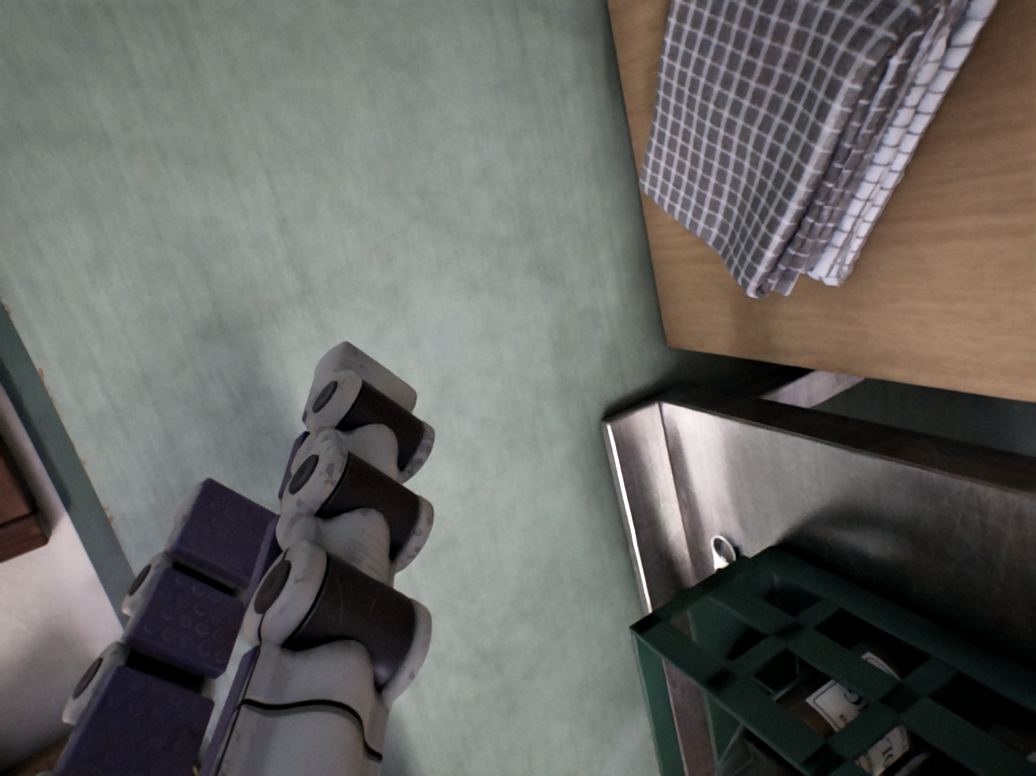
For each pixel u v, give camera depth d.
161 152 0.418
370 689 0.092
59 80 0.392
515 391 0.561
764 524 0.548
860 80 0.316
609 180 0.573
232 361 0.454
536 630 0.607
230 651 0.153
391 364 0.506
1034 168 0.337
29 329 0.401
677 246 0.565
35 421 0.409
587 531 0.619
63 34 0.390
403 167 0.489
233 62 0.429
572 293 0.573
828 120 0.333
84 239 0.407
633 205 0.589
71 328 0.410
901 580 0.449
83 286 0.410
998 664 0.401
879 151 0.364
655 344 0.624
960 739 0.365
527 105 0.527
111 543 0.437
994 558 0.390
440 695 0.570
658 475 0.626
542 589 0.604
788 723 0.389
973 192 0.360
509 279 0.542
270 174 0.448
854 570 0.481
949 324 0.393
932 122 0.365
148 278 0.425
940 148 0.366
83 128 0.399
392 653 0.095
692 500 0.623
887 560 0.453
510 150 0.526
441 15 0.486
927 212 0.382
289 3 0.439
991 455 0.405
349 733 0.084
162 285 0.429
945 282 0.386
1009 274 0.359
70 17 0.391
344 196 0.472
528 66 0.523
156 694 0.135
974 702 0.424
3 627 0.420
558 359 0.576
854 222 0.393
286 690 0.085
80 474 0.424
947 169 0.366
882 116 0.338
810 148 0.347
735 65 0.376
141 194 0.416
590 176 0.564
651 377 0.627
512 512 0.577
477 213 0.521
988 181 0.353
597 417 0.605
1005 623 0.400
